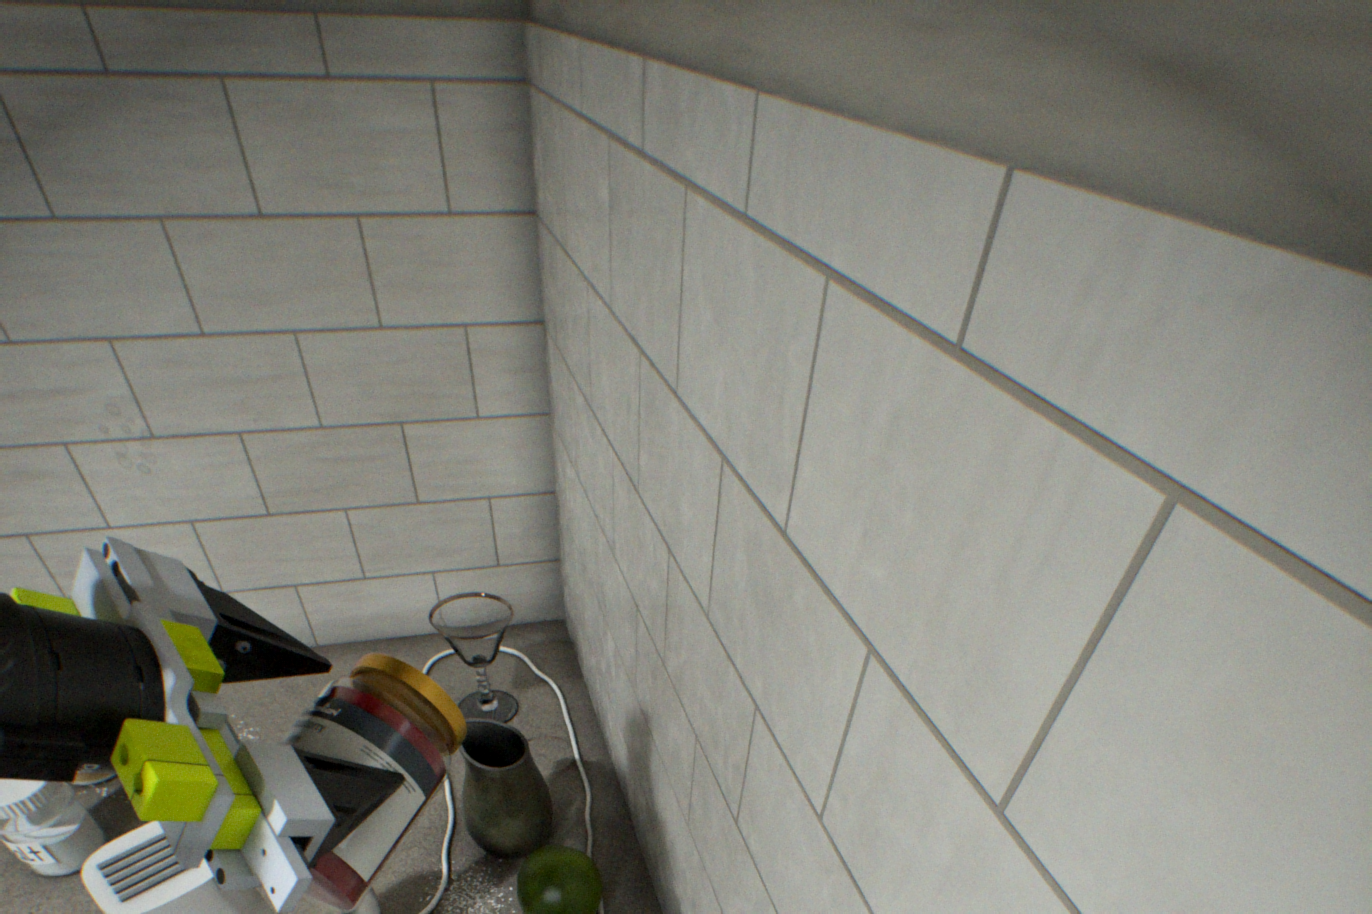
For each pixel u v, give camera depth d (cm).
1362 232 9.8
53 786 60.1
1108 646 14.2
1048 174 14.1
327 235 60.7
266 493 73.7
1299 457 10.5
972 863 19.6
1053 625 15.4
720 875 43.7
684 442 36.0
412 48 54.2
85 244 57.7
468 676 84.3
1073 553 14.6
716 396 31.0
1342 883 11.0
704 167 28.1
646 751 58.0
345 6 52.4
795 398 24.4
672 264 33.3
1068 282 13.6
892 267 18.4
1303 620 10.8
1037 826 17.0
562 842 68.6
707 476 33.8
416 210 60.9
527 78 56.2
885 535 20.8
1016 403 15.3
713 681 38.4
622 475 49.5
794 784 30.4
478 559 84.0
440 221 61.7
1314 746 11.0
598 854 67.8
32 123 52.5
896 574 20.6
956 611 18.4
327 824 29.0
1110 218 12.6
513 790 60.7
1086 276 13.2
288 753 29.8
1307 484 10.5
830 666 25.4
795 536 26.3
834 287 21.1
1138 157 12.6
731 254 27.2
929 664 19.9
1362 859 10.6
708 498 34.2
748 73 24.8
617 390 46.7
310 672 37.6
